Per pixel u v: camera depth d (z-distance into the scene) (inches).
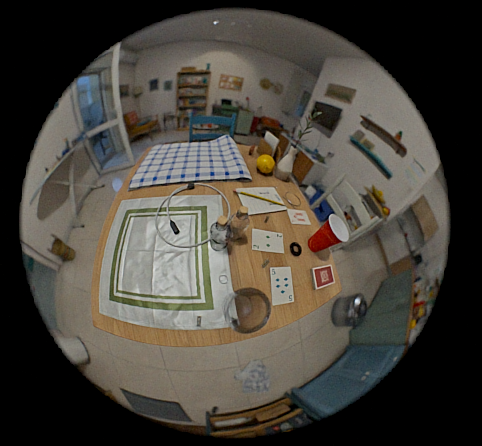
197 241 10.25
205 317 7.04
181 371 15.13
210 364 18.89
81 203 32.85
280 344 24.89
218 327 6.76
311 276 10.14
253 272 9.70
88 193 38.38
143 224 9.90
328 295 9.17
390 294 21.16
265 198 14.10
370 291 37.72
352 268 45.37
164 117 86.13
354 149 35.89
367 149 26.68
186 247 9.60
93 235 29.74
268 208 13.68
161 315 6.30
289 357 21.60
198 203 12.49
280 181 17.90
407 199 13.31
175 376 13.19
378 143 20.70
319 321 29.72
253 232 11.78
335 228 10.22
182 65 39.36
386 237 57.28
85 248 25.41
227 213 12.51
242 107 92.27
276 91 75.38
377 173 26.97
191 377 14.39
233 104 91.14
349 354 13.89
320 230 10.34
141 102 59.19
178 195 12.66
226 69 52.95
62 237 17.53
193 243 10.08
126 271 7.22
